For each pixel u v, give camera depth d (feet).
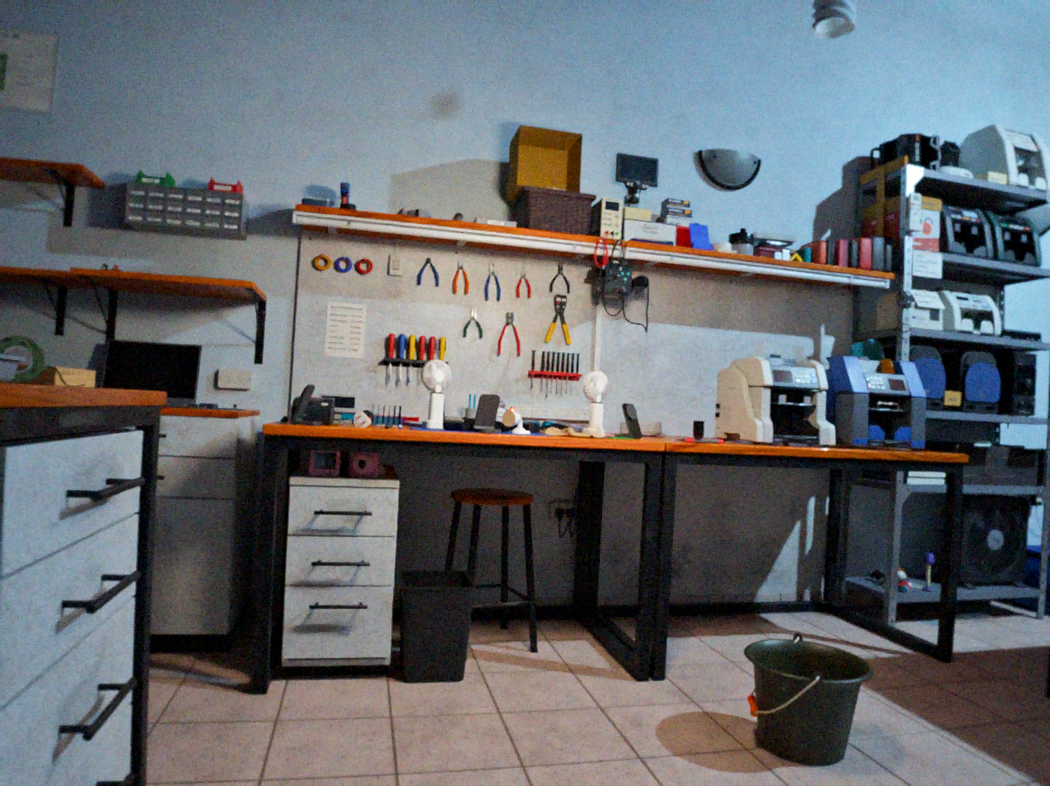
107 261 8.276
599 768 5.358
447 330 9.159
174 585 7.041
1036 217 11.250
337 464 6.814
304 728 5.741
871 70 10.781
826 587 10.316
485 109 9.353
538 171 9.193
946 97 11.121
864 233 10.497
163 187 8.032
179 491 7.059
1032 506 11.488
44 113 8.098
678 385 9.906
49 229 8.124
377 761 5.278
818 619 9.828
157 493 7.010
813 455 7.629
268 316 8.708
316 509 6.677
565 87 9.613
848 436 8.193
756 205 10.284
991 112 11.339
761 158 10.309
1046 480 10.184
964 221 10.072
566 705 6.526
